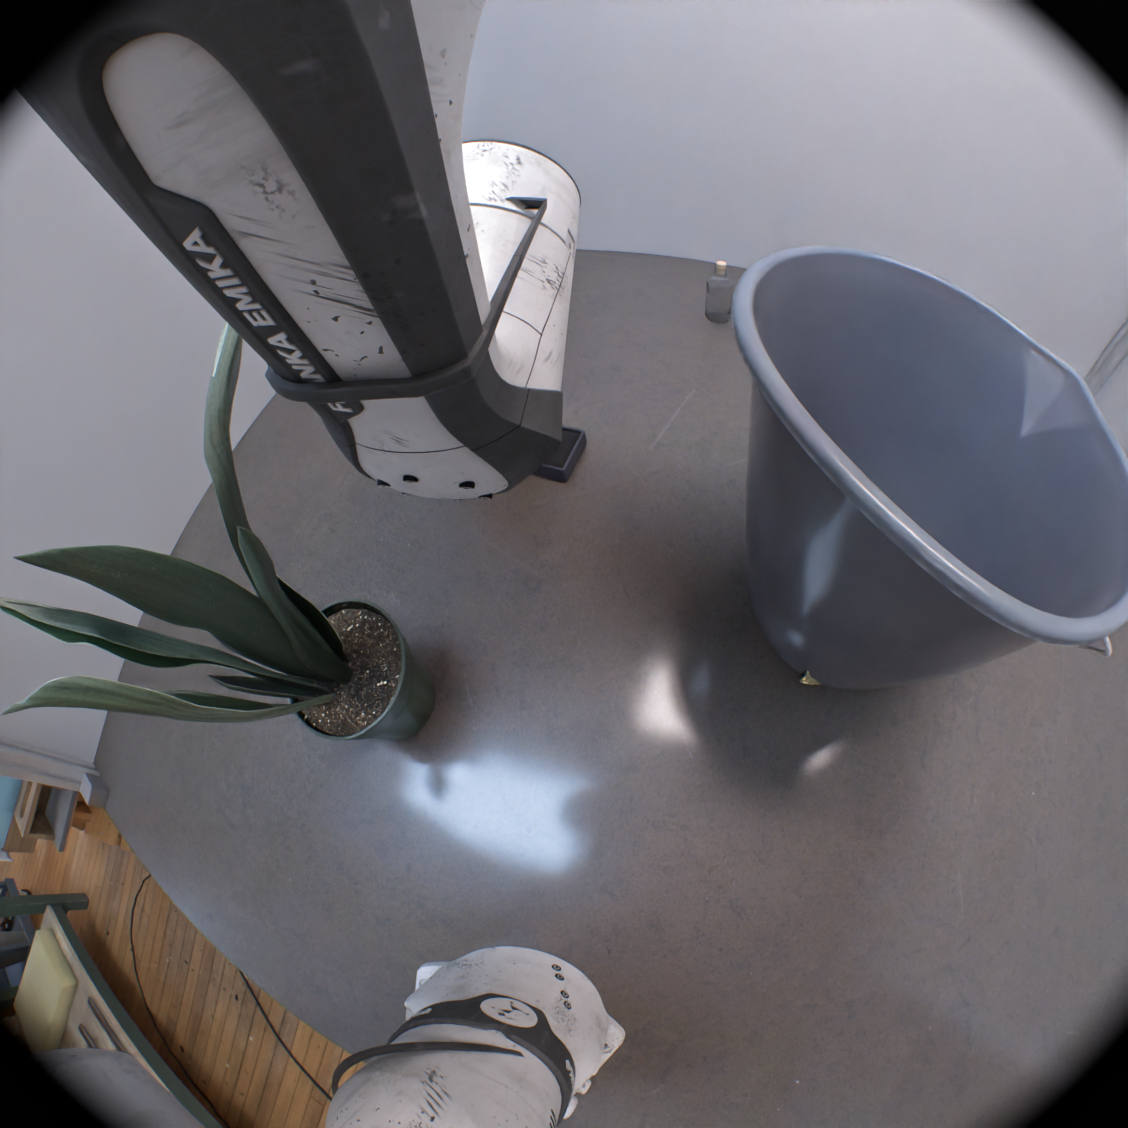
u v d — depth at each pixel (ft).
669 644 1.325
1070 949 0.483
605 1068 0.696
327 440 1.959
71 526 1.155
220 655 0.737
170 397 1.571
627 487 1.603
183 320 1.468
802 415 0.516
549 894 1.020
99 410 1.174
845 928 0.819
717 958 0.859
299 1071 1.971
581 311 2.181
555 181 0.509
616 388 1.852
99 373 1.109
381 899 1.030
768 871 0.968
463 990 0.698
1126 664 0.874
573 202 0.556
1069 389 0.569
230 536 0.594
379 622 1.131
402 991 0.864
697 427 1.702
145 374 1.371
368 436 0.464
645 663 1.308
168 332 1.410
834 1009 0.676
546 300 0.532
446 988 0.719
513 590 1.468
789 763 1.107
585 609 1.409
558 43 1.243
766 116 1.357
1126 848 0.558
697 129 1.583
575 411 1.811
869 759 1.061
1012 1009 0.463
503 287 0.376
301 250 0.183
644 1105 0.601
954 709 1.060
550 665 1.339
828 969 0.760
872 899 0.844
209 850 1.090
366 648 1.093
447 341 0.305
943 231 1.416
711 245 2.269
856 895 0.865
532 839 1.104
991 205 1.098
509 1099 0.328
